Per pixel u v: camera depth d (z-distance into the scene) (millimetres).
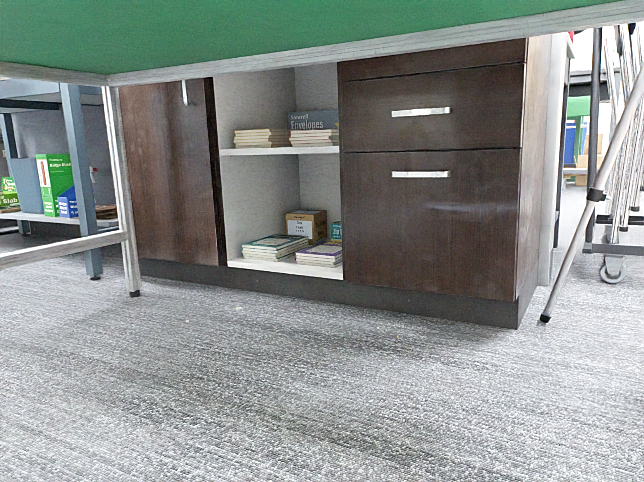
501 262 1106
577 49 5742
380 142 1192
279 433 800
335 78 1718
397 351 1090
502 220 1088
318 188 1836
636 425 794
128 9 763
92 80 1379
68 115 1661
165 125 1526
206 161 1473
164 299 1525
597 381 934
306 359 1066
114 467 734
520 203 1086
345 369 1013
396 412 848
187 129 1486
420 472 696
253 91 1592
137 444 787
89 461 750
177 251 1607
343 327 1241
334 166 1785
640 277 1581
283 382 968
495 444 754
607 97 3948
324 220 1785
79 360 1108
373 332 1202
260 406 883
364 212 1249
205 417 855
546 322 1222
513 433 780
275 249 1490
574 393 894
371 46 1046
